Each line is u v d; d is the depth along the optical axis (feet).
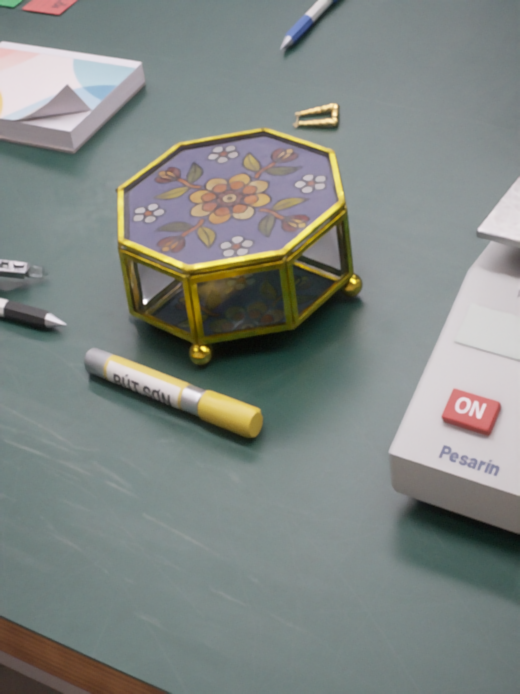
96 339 3.675
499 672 2.775
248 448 3.316
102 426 3.438
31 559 3.159
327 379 3.448
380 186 3.985
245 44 4.807
